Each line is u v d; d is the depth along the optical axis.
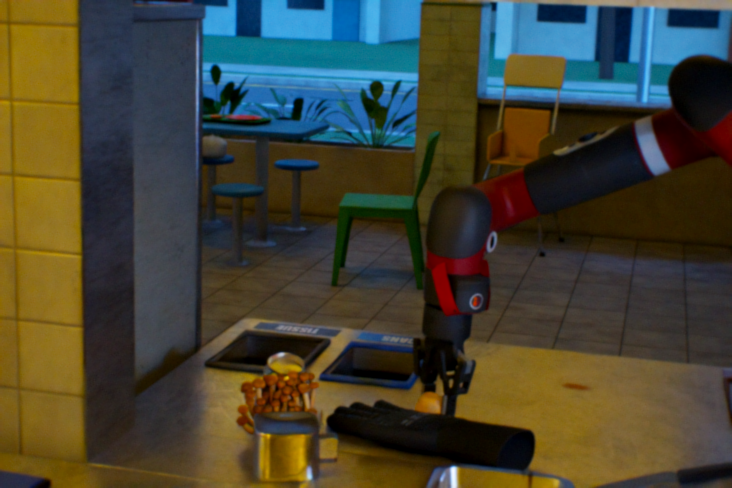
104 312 1.657
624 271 7.044
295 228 7.931
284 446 1.591
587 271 7.010
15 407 1.658
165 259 2.062
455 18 7.921
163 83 1.993
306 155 8.376
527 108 8.015
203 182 8.606
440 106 8.058
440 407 1.817
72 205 1.577
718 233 7.863
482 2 7.912
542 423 1.861
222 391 1.957
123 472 1.617
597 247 7.706
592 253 7.517
